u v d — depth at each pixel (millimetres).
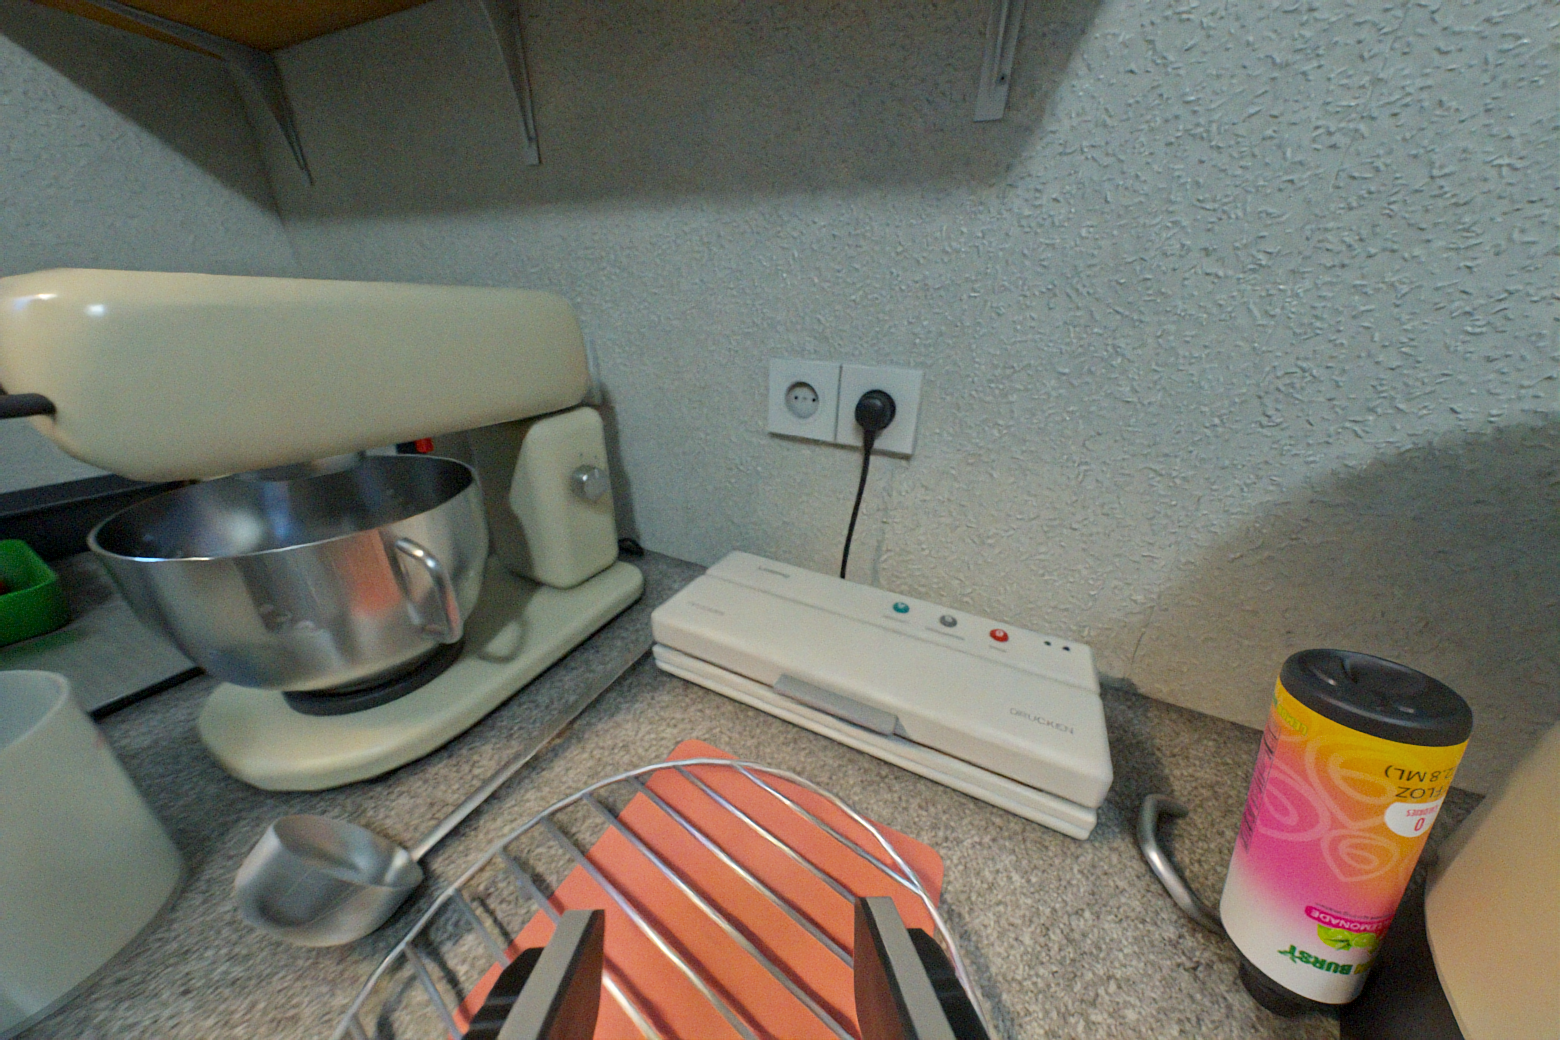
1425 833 196
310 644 313
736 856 322
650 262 542
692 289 532
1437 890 210
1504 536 334
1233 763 408
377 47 598
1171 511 413
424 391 355
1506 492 326
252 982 257
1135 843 343
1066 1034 251
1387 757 187
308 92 678
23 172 605
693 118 466
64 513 616
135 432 251
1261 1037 253
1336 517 368
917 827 347
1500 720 370
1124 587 451
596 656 498
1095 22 330
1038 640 433
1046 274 391
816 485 553
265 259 806
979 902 305
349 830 306
